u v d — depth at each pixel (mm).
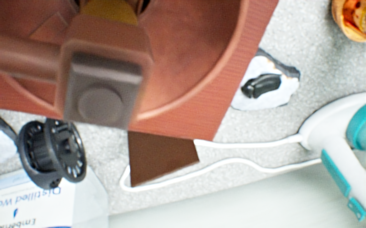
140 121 215
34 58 71
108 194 466
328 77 408
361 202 340
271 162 490
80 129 386
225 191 524
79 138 372
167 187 479
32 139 320
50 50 73
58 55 73
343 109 426
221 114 224
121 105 70
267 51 367
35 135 329
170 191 486
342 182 368
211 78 151
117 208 490
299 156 495
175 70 165
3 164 396
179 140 311
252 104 385
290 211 471
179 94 159
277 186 514
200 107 217
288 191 502
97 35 73
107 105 69
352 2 310
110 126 75
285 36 359
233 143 446
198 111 219
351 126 437
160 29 169
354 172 364
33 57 71
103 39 72
